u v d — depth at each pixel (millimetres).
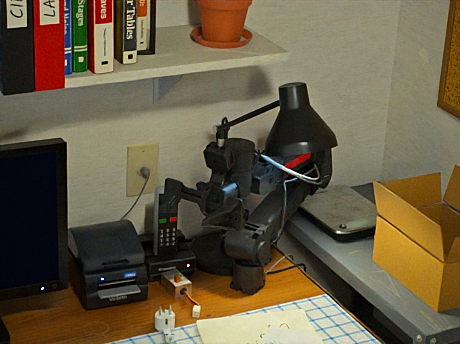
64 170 2081
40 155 2053
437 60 2483
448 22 2403
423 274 2222
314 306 2310
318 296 2346
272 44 2261
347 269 2339
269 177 2248
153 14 2150
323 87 2568
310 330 2227
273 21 2443
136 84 2353
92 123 2342
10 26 1901
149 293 2332
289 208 2392
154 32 2158
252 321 2235
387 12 2568
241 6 2198
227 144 2172
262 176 2232
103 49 2047
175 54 2180
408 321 2172
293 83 2154
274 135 2149
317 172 2369
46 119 2293
